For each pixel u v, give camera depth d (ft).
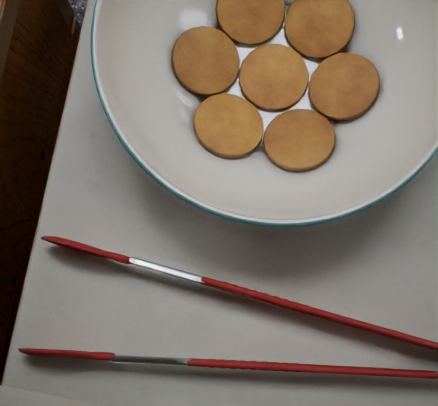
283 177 1.535
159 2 1.561
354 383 1.535
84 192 1.608
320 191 1.487
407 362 1.541
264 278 1.573
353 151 1.537
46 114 1.943
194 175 1.486
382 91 1.563
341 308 1.561
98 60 1.406
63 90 2.062
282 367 1.464
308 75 1.609
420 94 1.499
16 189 1.807
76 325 1.562
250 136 1.562
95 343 1.555
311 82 1.601
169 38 1.585
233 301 1.566
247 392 1.535
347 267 1.575
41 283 1.577
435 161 1.610
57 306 1.569
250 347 1.550
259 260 1.580
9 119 1.669
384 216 1.592
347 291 1.567
